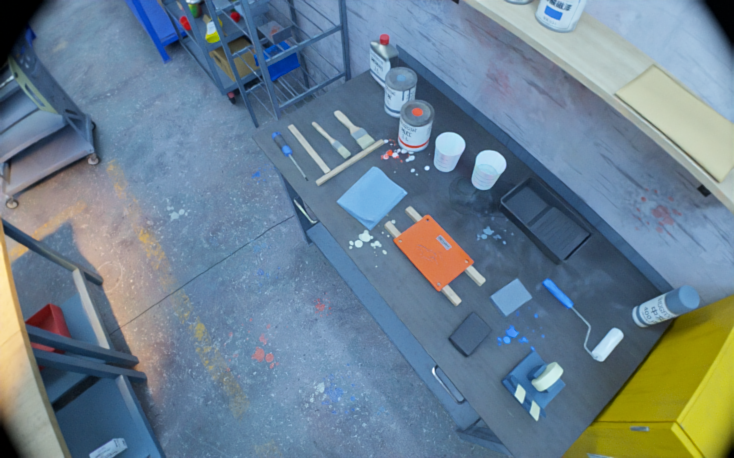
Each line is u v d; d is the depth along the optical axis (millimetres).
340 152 1207
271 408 1657
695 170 571
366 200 1129
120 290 1895
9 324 1011
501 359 940
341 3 1456
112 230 2050
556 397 897
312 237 1844
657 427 651
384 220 1112
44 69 1848
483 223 1106
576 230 1054
